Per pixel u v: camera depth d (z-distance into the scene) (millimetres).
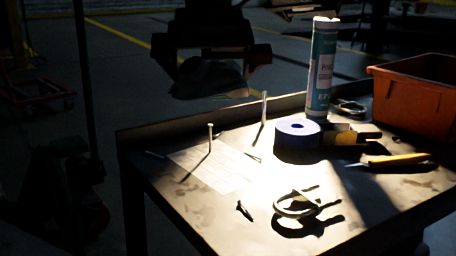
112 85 3704
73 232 1431
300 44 5677
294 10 698
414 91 881
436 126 865
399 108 922
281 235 567
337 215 614
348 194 670
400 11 9683
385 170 750
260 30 6691
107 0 7807
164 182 692
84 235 1578
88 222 1569
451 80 1068
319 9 676
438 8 10507
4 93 2992
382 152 820
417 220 700
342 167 757
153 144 830
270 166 754
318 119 966
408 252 1055
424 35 5694
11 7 3909
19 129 2739
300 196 630
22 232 610
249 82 3894
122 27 6650
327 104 960
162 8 8487
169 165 749
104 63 4440
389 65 978
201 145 830
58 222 1674
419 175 735
